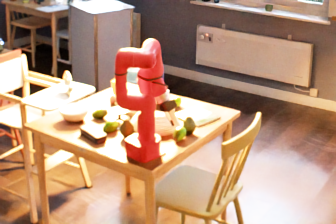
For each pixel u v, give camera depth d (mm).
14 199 3054
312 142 4184
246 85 5216
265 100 5037
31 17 5825
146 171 2180
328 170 3736
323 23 4753
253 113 4710
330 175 3667
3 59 3206
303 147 4088
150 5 5601
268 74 4996
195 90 5191
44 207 2595
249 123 4489
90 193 3226
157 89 2396
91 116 2666
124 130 2425
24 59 3198
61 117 2621
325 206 3263
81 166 3240
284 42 4887
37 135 2511
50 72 5397
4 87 3062
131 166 2213
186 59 5499
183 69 5525
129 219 2989
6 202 3010
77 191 3232
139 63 2202
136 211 3078
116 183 3377
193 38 5422
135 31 5619
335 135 4333
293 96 5009
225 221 2756
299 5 5030
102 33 4516
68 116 2531
